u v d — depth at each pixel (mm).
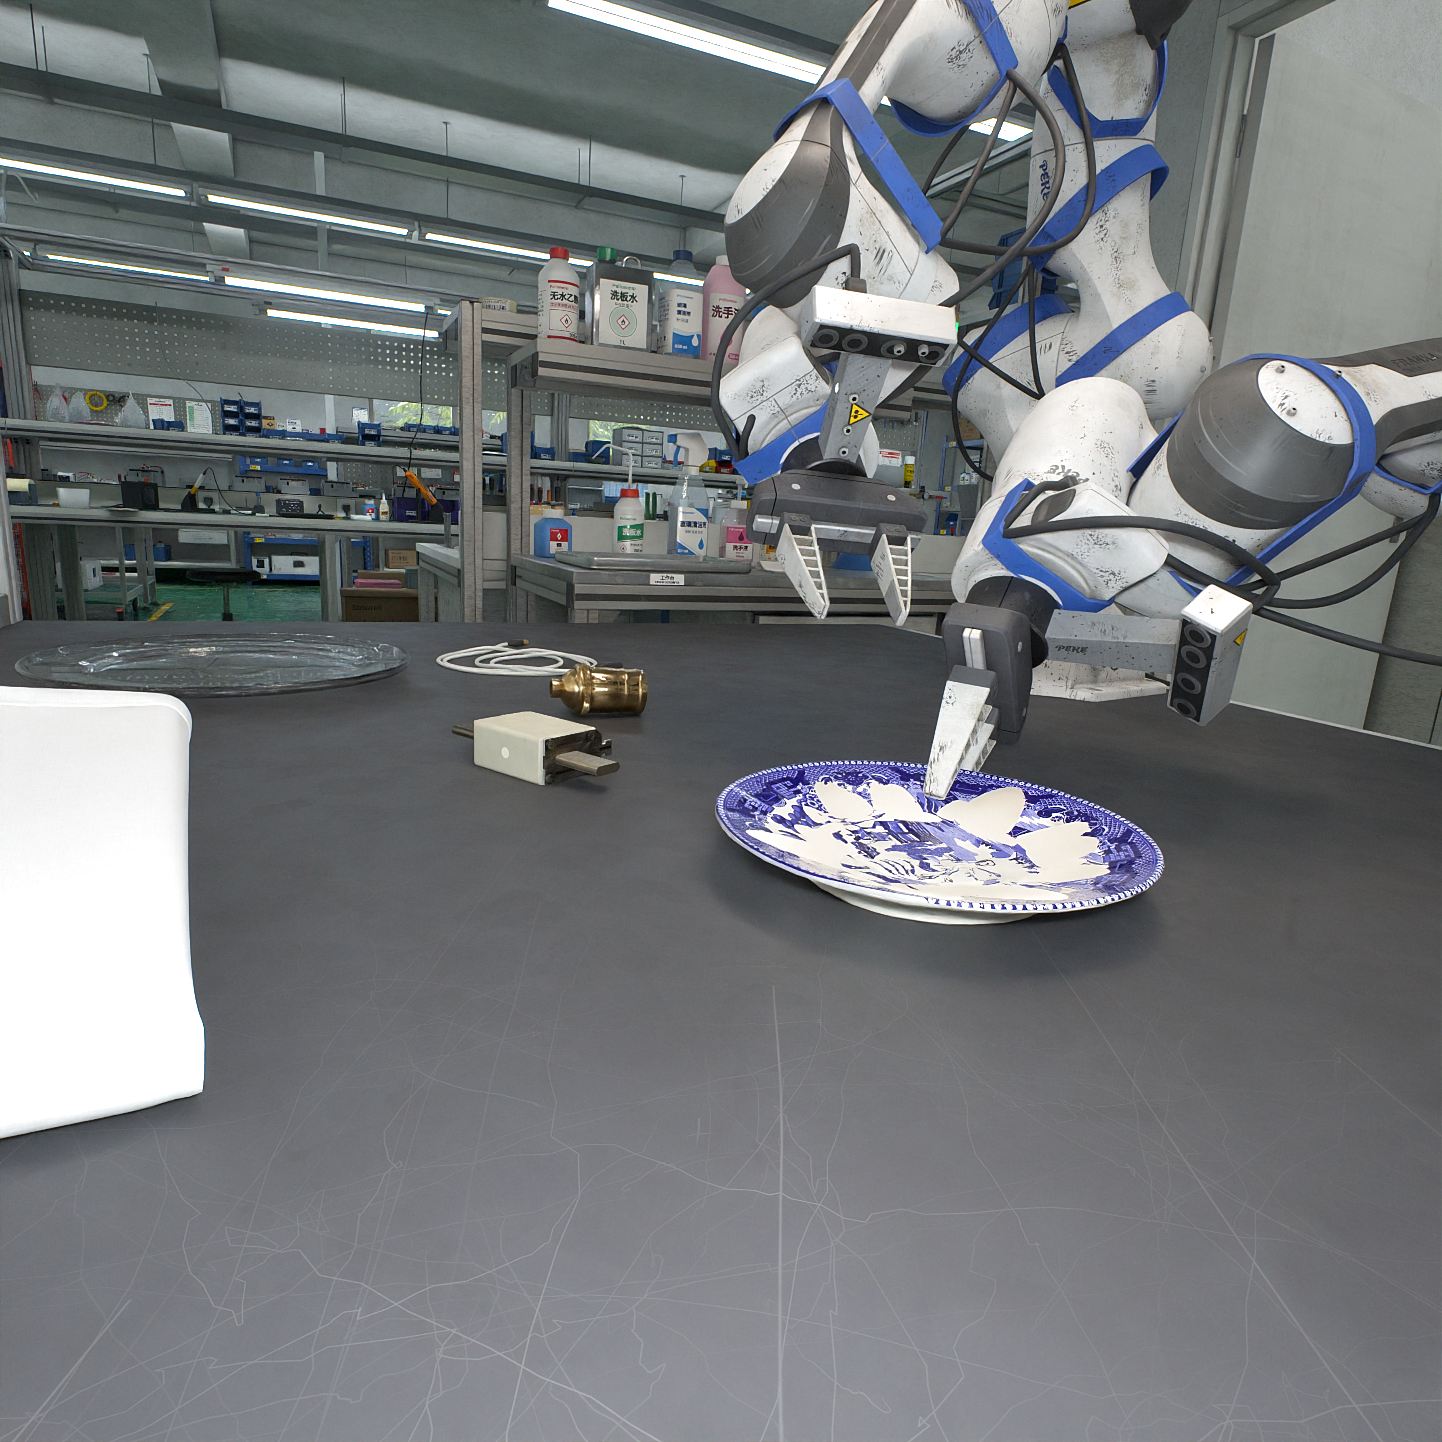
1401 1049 304
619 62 4924
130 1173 219
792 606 1599
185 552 9140
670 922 370
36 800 320
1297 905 423
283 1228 205
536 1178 224
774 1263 202
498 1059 272
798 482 581
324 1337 179
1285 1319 195
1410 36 2577
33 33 4677
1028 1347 185
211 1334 178
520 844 447
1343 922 406
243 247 8086
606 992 313
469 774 559
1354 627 2742
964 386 959
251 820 460
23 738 353
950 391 981
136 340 4029
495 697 790
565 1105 252
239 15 4652
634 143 5985
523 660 992
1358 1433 170
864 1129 249
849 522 588
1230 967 357
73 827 308
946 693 515
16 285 3796
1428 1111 271
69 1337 176
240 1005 293
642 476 4858
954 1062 283
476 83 5258
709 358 1792
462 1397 168
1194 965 357
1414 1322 196
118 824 310
